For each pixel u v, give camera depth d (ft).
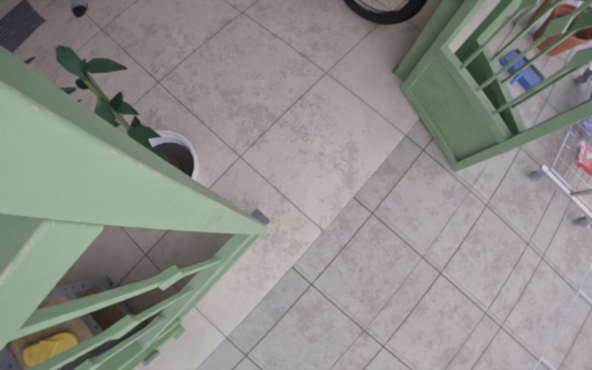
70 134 0.241
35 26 4.452
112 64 1.684
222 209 0.957
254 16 4.446
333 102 4.079
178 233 3.604
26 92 0.187
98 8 4.529
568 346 3.262
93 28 4.410
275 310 3.403
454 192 3.790
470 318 3.384
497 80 2.893
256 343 3.302
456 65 2.920
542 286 3.473
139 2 4.542
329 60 4.252
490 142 3.012
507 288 3.473
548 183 3.845
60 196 0.282
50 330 2.370
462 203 3.755
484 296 3.453
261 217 3.651
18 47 4.344
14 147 0.194
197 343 3.280
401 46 4.350
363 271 3.528
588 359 3.215
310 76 4.177
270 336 3.326
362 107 4.068
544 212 3.745
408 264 3.553
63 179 0.270
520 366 3.211
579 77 4.222
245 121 3.988
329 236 3.629
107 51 4.280
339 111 4.046
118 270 3.468
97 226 0.395
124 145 0.380
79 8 4.464
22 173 0.217
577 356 3.226
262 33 4.360
